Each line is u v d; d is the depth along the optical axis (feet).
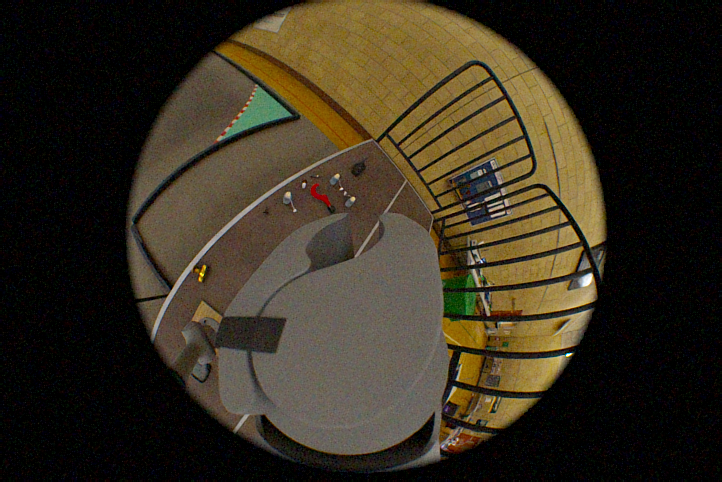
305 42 3.088
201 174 2.307
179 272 1.571
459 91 3.401
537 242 5.308
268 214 1.493
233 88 2.796
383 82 4.549
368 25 1.982
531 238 5.525
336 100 6.190
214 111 2.376
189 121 1.633
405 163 7.592
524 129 1.260
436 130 5.348
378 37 2.543
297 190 1.804
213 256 0.982
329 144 5.731
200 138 2.157
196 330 0.461
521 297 8.851
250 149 3.464
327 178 2.167
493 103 1.355
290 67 4.721
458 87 3.282
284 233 1.573
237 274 1.119
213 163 2.584
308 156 4.901
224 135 2.796
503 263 1.638
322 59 4.118
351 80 4.937
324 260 0.252
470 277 5.201
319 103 6.102
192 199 2.100
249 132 3.359
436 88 1.760
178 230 1.725
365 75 4.506
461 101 3.705
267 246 1.410
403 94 4.697
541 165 3.065
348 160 2.573
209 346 0.502
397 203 3.174
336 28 2.261
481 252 8.869
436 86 1.724
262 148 3.757
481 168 5.338
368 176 2.802
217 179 2.678
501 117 3.134
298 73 5.060
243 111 3.261
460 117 4.278
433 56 2.615
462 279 5.129
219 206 2.675
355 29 2.278
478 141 4.581
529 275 6.989
